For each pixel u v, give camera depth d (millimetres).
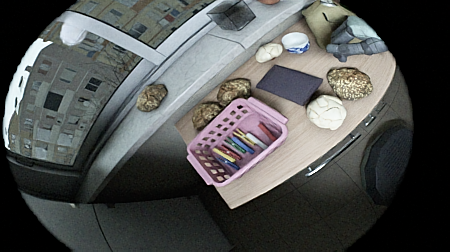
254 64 467
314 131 315
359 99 265
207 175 349
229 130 438
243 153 397
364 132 762
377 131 698
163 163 807
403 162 360
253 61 473
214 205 1233
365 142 742
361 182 679
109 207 688
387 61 200
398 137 437
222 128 420
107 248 445
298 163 316
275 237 857
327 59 330
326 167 861
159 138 630
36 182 551
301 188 910
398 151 418
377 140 580
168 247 671
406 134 386
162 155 741
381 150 506
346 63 295
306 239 724
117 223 632
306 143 319
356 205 633
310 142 314
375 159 530
